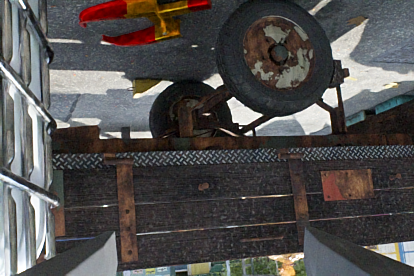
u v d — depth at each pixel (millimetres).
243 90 2359
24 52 1277
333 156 2276
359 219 2221
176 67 3386
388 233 2254
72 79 3427
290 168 2158
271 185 2119
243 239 1997
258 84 2379
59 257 116
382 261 108
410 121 3036
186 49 3100
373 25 3004
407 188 2338
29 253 1184
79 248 123
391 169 2331
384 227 2254
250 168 2104
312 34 2542
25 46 1281
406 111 3070
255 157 2151
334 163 2240
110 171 1916
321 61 2521
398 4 2757
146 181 1952
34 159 1353
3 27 1120
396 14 2882
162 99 3520
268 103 2378
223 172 2062
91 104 4018
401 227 2282
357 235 2201
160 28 2593
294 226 2114
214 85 3835
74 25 2646
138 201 1926
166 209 1955
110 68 3293
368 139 2768
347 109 4943
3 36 1116
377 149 2361
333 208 2191
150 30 2736
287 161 2168
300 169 2172
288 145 2601
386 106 4740
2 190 1078
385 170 2319
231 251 2003
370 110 5070
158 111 3492
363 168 2283
